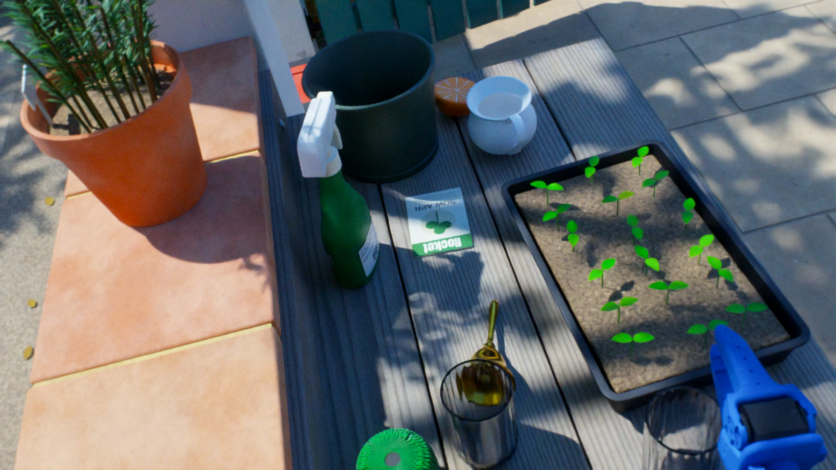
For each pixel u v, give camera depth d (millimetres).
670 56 2585
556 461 752
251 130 965
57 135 798
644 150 930
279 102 1161
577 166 962
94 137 744
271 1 2484
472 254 954
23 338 2167
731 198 2108
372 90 1134
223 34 1124
